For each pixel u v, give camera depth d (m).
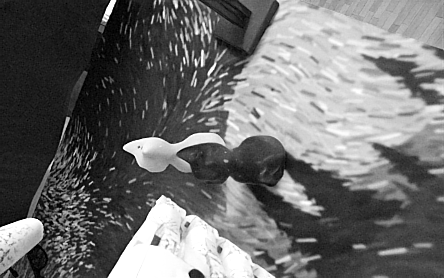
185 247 0.093
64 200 0.543
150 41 0.423
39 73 0.500
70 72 0.528
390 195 0.223
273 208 0.282
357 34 0.247
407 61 0.223
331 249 0.246
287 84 0.284
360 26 0.247
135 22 0.450
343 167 0.245
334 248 0.244
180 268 0.076
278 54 0.292
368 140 0.235
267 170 0.257
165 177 0.379
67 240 0.523
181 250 0.091
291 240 0.268
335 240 0.244
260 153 0.247
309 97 0.269
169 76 0.391
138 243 0.081
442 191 0.204
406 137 0.220
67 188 0.540
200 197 0.339
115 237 0.435
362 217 0.233
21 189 0.593
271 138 0.271
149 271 0.068
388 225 0.222
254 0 0.302
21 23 0.433
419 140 0.214
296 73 0.279
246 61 0.316
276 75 0.292
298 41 0.280
